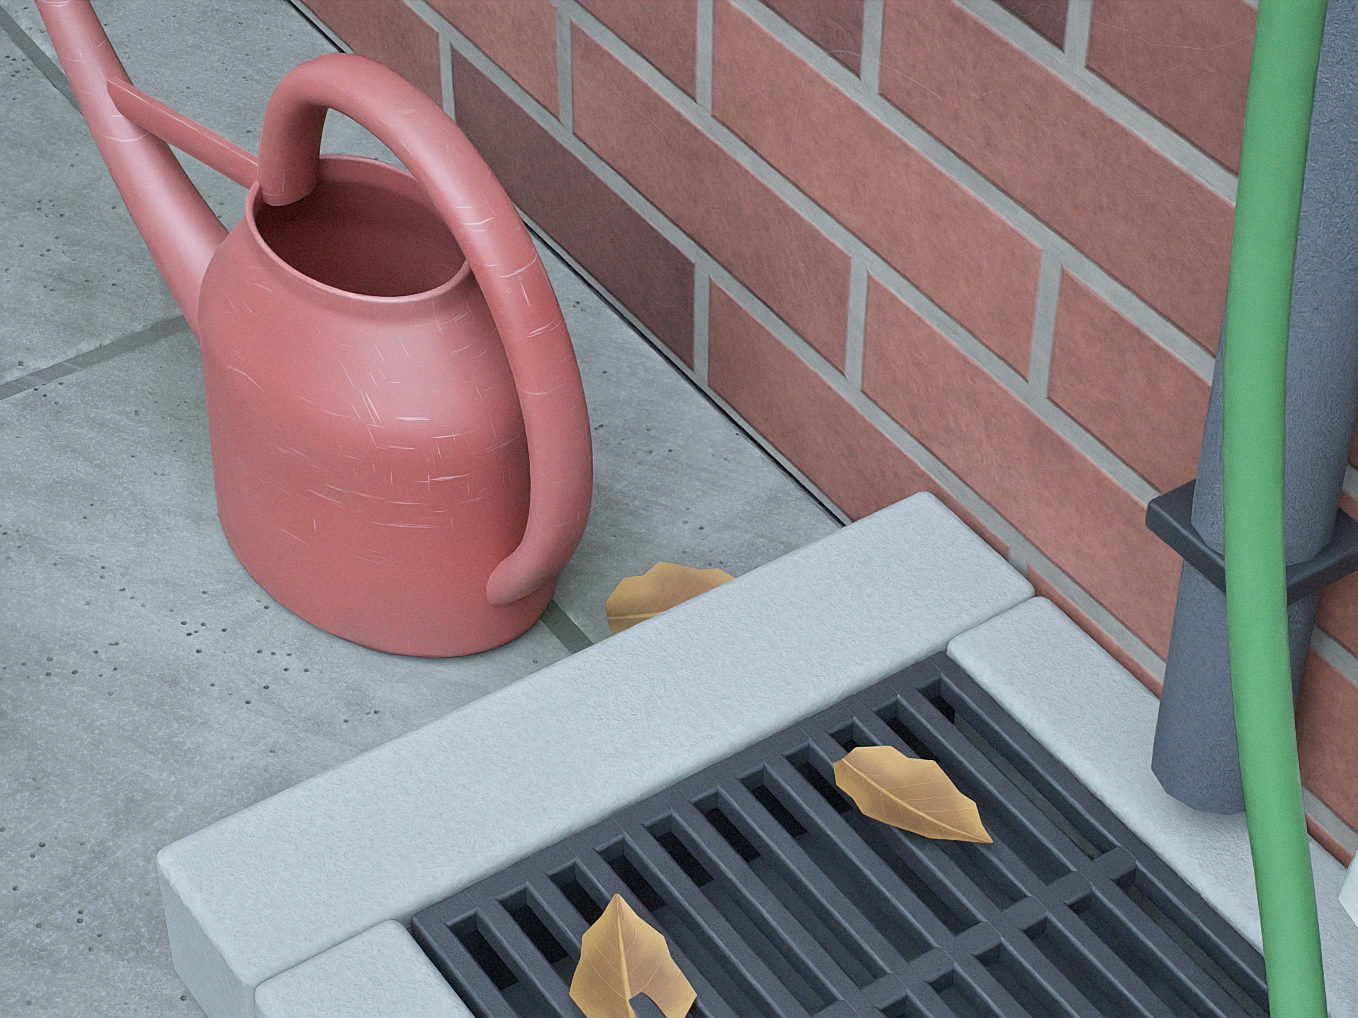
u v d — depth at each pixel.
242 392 1.198
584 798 1.093
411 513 1.186
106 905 1.147
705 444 1.348
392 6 1.505
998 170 1.099
